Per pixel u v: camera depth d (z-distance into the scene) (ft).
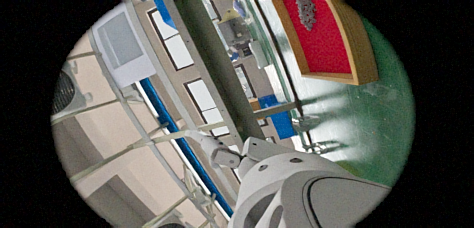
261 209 0.292
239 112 2.713
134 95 3.453
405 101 0.486
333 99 1.173
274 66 3.244
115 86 2.761
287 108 2.591
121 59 2.569
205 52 2.347
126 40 2.433
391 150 0.665
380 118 0.693
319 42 0.945
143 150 8.895
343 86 0.944
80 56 2.359
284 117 4.502
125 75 2.672
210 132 15.578
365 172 1.021
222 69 2.479
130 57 2.539
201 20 2.233
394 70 0.485
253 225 0.279
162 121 5.549
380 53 0.519
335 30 0.713
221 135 15.604
